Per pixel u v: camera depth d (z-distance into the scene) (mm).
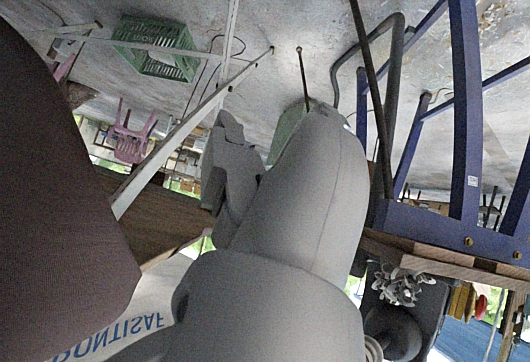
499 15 414
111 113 3321
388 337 237
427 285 238
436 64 660
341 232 52
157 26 825
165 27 825
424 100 827
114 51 1184
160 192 732
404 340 228
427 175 1949
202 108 367
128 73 1500
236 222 64
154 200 556
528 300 1043
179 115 2450
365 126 796
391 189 287
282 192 55
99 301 84
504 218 304
